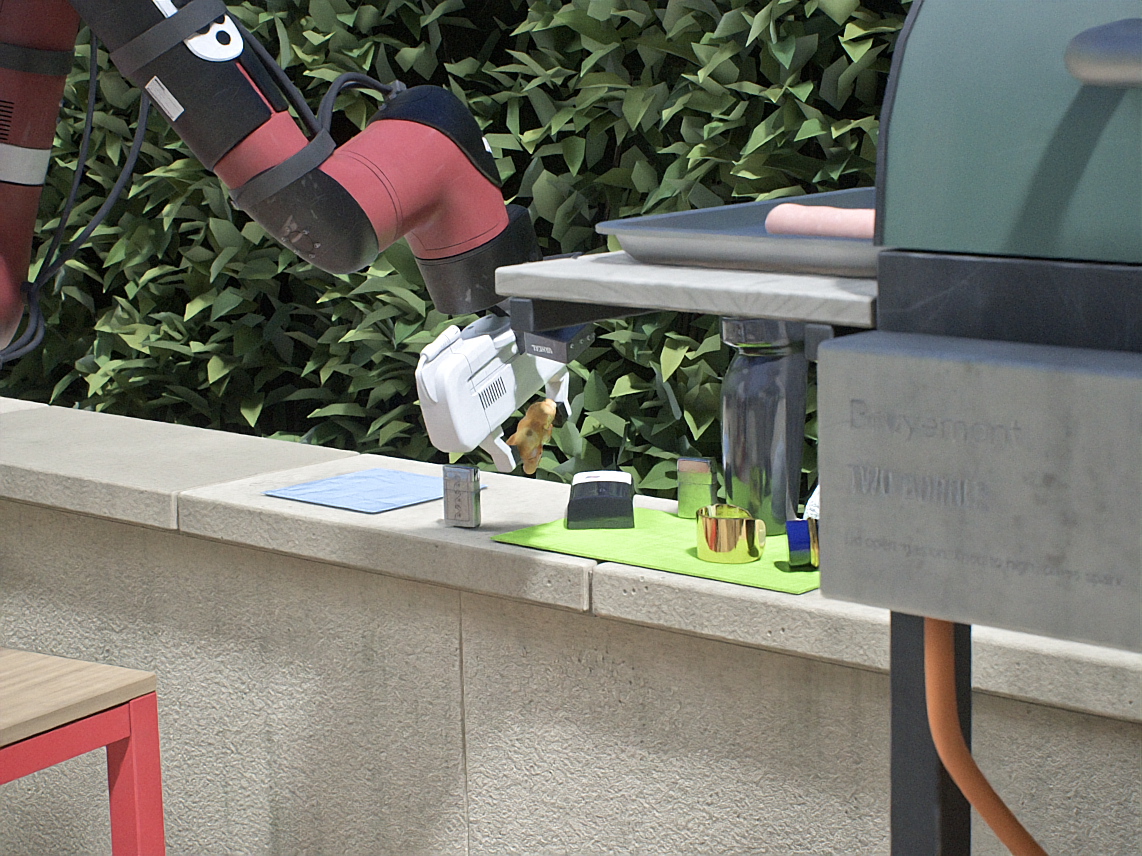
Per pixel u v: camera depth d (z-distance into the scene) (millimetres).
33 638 2741
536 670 2224
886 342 1209
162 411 3209
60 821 2757
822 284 1322
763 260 1384
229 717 2529
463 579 2227
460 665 2290
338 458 2656
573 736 2205
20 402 3060
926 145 1229
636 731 2153
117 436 2808
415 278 2814
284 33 2880
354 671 2389
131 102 3153
